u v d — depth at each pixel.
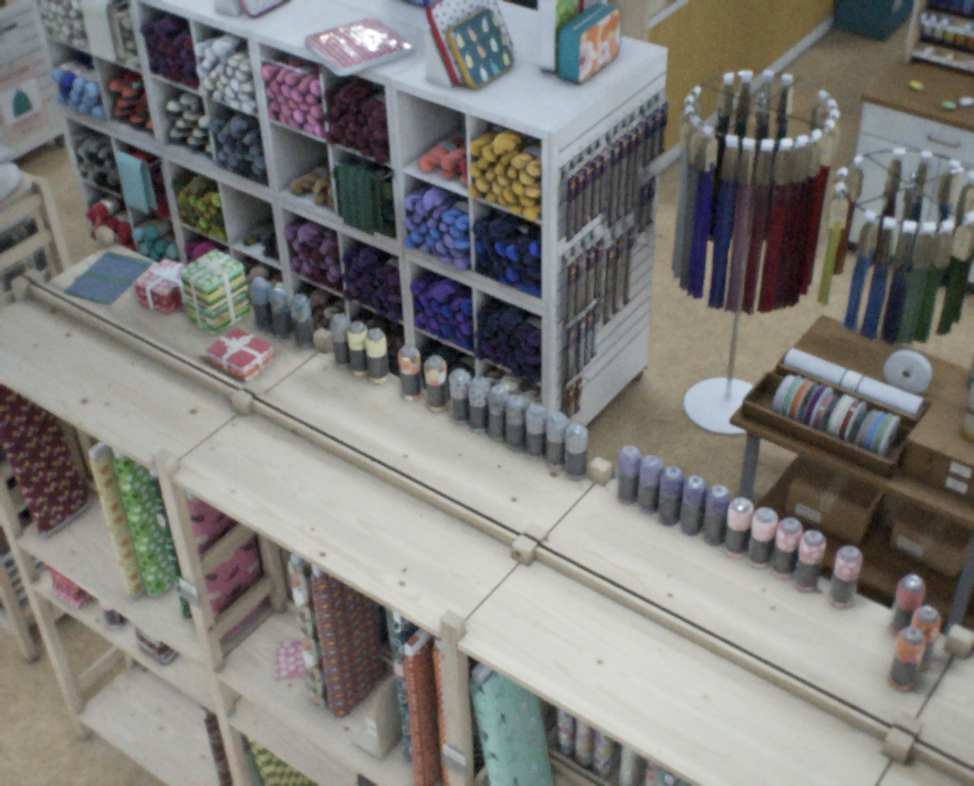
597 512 3.124
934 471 4.520
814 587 2.915
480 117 4.894
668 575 2.969
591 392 5.789
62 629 5.214
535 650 2.822
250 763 4.192
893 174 4.975
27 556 4.233
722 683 2.743
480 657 2.817
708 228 5.279
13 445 3.966
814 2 8.571
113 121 6.408
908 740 2.572
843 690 2.720
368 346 3.431
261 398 3.420
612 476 3.215
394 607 2.928
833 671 2.757
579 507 3.138
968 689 2.712
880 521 5.208
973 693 2.704
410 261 5.590
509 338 5.478
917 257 4.784
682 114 5.218
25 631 4.998
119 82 6.292
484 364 5.712
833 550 5.101
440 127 5.411
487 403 3.296
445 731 3.268
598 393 5.852
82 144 6.702
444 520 3.120
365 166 5.454
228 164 5.979
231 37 5.582
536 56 5.173
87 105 6.375
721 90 5.374
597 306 5.432
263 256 6.242
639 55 5.152
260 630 3.855
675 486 3.003
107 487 3.680
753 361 6.327
